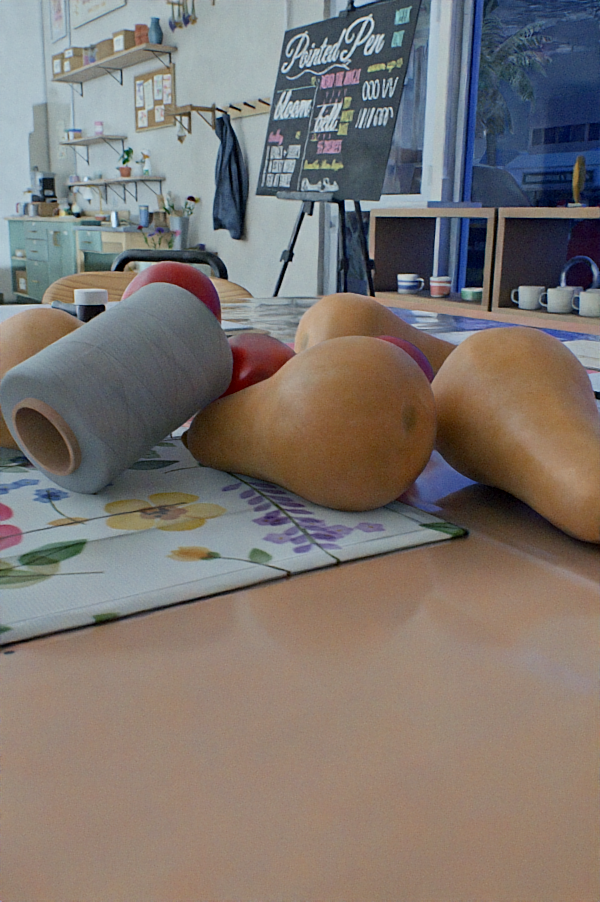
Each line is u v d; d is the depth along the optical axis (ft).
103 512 1.063
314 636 0.763
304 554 0.934
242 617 0.798
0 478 1.193
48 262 25.642
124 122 23.876
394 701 0.662
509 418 1.059
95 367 1.060
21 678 0.686
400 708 0.653
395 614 0.809
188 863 0.492
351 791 0.556
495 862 0.497
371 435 0.987
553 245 11.573
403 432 1.019
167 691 0.670
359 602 0.833
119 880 0.478
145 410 1.091
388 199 15.359
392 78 8.347
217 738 0.611
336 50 9.228
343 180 8.951
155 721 0.630
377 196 8.427
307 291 17.534
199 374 1.162
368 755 0.594
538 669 0.713
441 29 13.570
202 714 0.640
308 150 9.582
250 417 1.097
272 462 1.060
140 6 22.175
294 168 9.815
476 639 0.763
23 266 29.328
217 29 19.171
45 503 1.092
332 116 9.208
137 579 0.862
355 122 8.835
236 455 1.143
